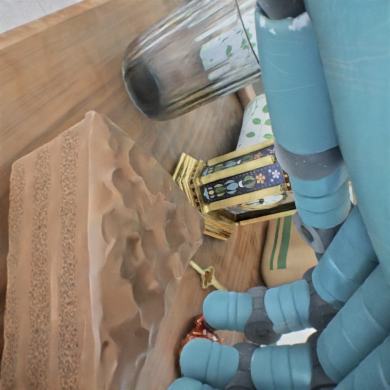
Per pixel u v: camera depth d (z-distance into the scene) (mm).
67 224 114
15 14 1179
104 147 114
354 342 77
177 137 284
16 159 152
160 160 254
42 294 117
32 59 171
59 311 110
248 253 367
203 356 103
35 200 130
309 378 89
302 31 58
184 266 142
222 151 363
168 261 132
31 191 132
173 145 275
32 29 179
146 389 193
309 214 104
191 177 257
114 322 101
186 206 155
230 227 302
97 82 211
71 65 194
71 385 101
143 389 191
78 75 197
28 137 160
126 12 256
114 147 117
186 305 245
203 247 284
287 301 108
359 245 86
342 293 94
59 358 106
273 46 65
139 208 123
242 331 115
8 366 124
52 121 174
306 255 363
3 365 126
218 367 102
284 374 93
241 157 247
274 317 109
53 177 124
